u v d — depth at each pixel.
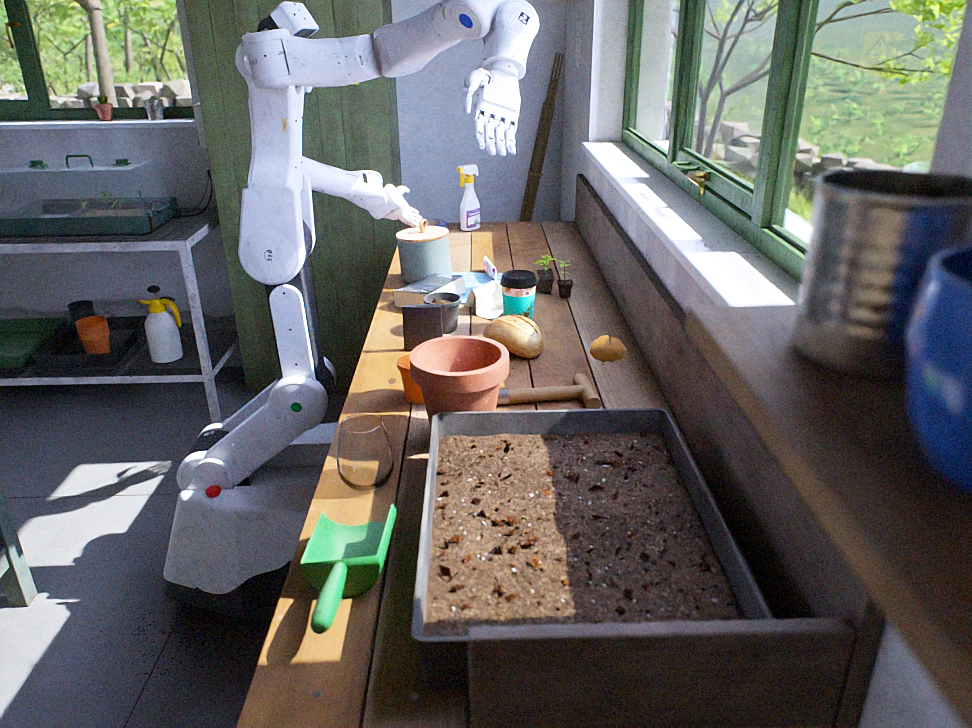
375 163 2.999
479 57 3.199
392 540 1.078
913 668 0.687
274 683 0.847
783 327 0.562
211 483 2.086
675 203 1.697
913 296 0.452
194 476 2.075
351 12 2.773
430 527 1.011
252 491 2.084
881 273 0.453
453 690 0.835
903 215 0.436
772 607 0.952
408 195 3.433
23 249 2.891
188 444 3.075
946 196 0.501
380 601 0.979
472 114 3.294
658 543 0.984
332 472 1.244
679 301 1.459
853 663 0.751
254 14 2.769
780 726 0.788
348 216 3.085
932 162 0.644
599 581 0.916
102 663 2.023
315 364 2.029
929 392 0.357
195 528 2.070
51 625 2.154
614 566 0.943
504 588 0.910
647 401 1.461
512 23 1.323
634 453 1.192
